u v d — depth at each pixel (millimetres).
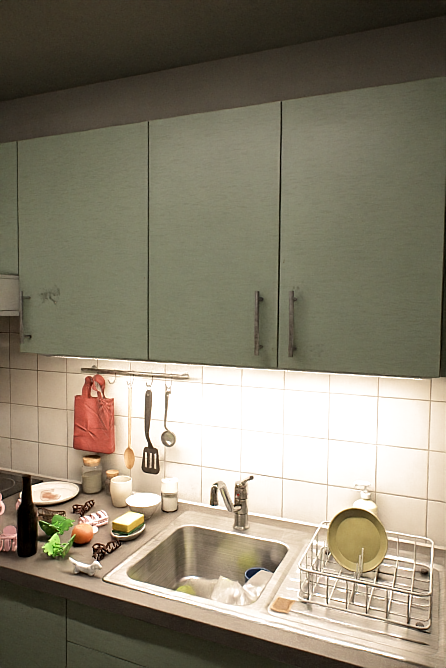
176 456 1876
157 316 1509
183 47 1670
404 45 1517
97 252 1582
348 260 1285
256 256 1380
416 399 1542
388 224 1244
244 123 1376
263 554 1579
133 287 1537
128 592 1284
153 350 1520
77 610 1360
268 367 1382
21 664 1449
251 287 1390
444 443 1517
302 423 1684
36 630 1421
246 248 1390
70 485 1988
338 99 1276
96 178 1571
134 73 1862
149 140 1492
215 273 1430
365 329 1277
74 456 2061
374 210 1255
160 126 1476
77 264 1614
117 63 1786
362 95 1253
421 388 1535
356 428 1616
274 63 1674
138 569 1438
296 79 1648
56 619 1390
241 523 1638
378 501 1600
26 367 2139
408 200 1224
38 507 1809
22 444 2167
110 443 1901
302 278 1334
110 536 1590
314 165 1308
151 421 1911
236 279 1406
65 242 1629
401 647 1094
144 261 1518
